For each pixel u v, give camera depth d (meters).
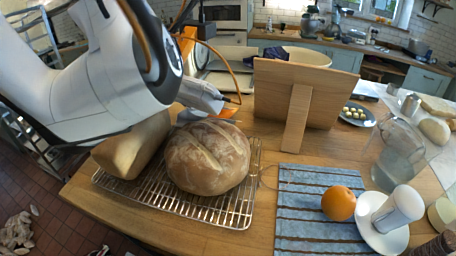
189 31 0.324
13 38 0.096
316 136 0.503
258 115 0.572
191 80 0.289
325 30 1.835
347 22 1.840
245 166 0.343
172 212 0.326
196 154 0.319
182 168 0.318
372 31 1.741
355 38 1.663
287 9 1.984
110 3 0.132
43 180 1.386
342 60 1.669
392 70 1.548
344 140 0.481
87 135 0.158
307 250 0.262
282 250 0.268
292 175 0.397
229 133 0.361
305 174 0.395
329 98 0.409
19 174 1.413
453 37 1.288
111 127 0.162
